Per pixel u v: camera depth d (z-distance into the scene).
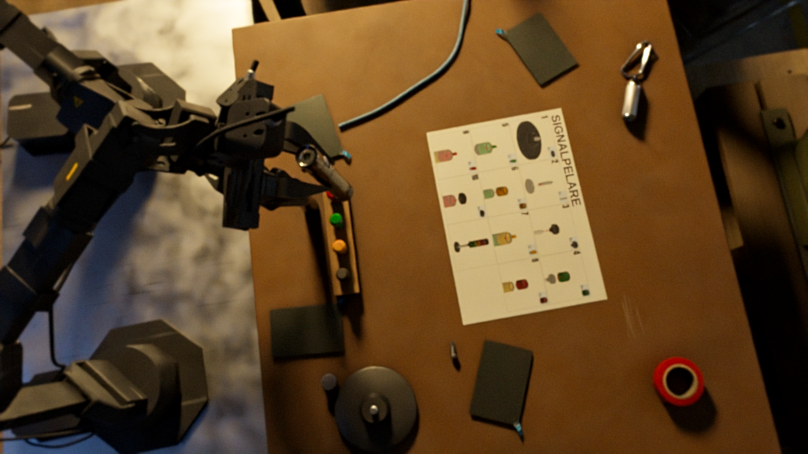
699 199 0.921
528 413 0.871
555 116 0.958
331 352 0.901
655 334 0.885
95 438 1.009
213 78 1.130
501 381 0.878
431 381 0.886
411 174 0.951
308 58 0.999
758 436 0.850
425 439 0.870
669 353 0.878
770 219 1.209
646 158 0.938
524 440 0.864
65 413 0.795
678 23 1.711
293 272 0.928
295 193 0.644
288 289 0.923
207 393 1.011
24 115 1.073
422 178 0.949
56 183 0.590
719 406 0.861
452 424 0.873
